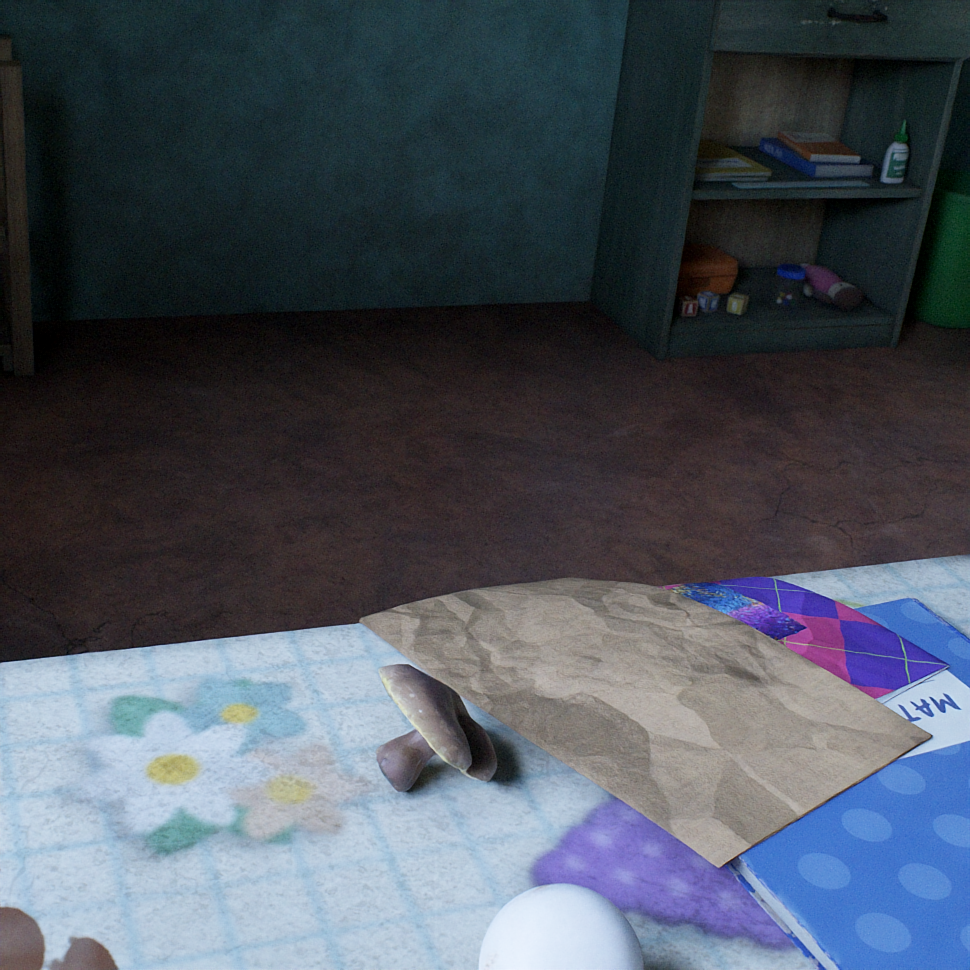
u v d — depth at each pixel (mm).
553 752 569
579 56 3051
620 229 3146
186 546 2202
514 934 439
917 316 3397
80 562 2133
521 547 2292
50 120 2752
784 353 3144
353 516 2330
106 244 2896
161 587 2095
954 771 574
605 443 2660
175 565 2151
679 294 3183
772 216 3375
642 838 537
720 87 3182
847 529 2449
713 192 2913
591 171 3180
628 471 2567
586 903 445
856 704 605
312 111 2913
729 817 535
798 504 2514
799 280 3327
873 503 2544
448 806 543
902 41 2866
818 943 484
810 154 3084
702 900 511
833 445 2743
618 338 3130
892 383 3048
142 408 2609
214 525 2265
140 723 570
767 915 507
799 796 549
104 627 1992
